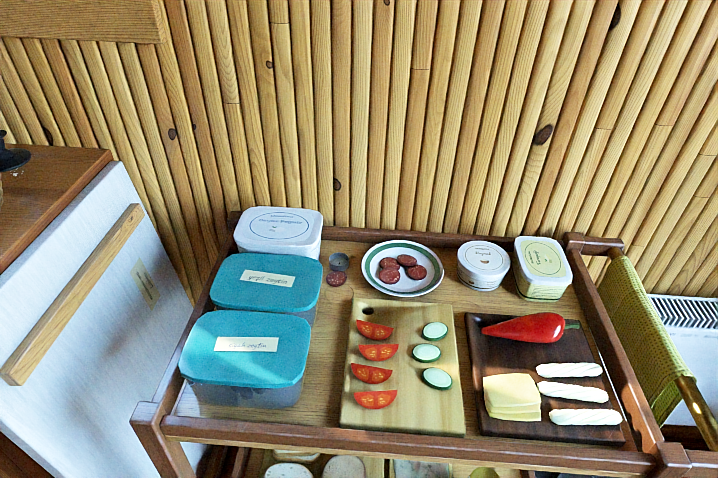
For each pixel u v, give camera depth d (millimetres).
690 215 875
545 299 800
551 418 617
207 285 780
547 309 795
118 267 838
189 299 1131
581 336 731
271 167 871
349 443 584
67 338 710
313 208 926
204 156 865
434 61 726
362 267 834
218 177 898
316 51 727
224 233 985
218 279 731
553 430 609
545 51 704
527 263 799
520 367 684
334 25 701
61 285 702
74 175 789
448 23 688
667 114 753
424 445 577
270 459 1049
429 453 586
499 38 699
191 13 704
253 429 587
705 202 855
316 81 759
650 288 1002
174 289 1030
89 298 761
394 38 708
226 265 756
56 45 751
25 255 654
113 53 752
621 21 670
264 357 621
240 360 616
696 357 994
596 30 680
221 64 751
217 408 638
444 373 664
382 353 682
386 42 711
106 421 793
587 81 729
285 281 730
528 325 704
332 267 850
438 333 720
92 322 766
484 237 898
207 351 626
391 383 657
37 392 651
